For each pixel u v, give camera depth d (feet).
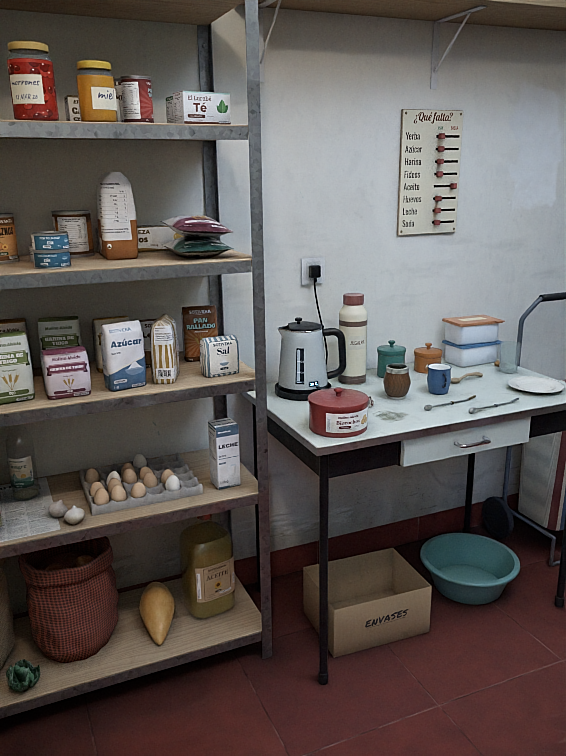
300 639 7.159
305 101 6.845
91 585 6.242
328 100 6.938
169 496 6.207
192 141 6.508
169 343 5.782
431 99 7.397
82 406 5.467
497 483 9.334
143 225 6.385
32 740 5.950
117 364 5.642
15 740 5.955
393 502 8.688
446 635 7.196
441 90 7.417
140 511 6.026
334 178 7.189
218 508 6.217
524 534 9.165
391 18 6.977
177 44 6.231
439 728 6.010
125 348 5.654
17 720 6.169
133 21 6.038
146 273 5.389
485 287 8.364
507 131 7.892
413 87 7.275
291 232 7.156
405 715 6.154
